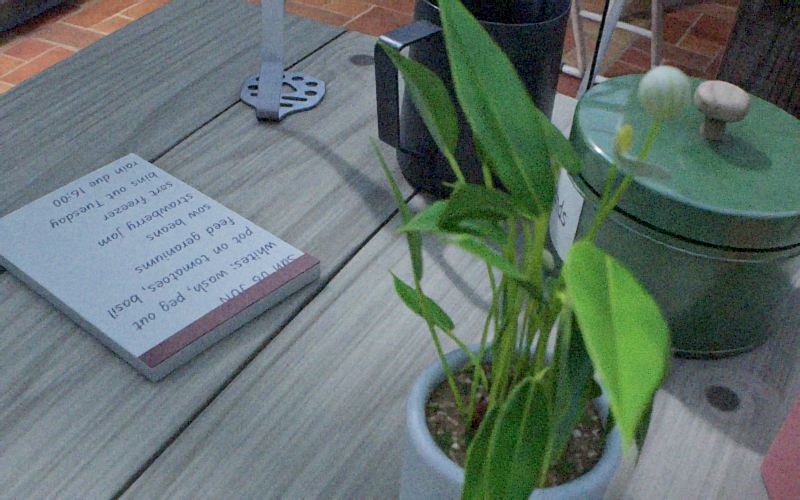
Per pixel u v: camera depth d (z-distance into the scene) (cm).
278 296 43.2
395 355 41.8
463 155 47.3
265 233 45.5
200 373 40.3
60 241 44.3
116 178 48.0
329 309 43.5
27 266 42.9
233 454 37.5
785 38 74.6
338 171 51.2
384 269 45.8
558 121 56.9
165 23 62.8
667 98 20.5
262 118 54.1
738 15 75.4
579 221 41.7
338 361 41.3
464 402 31.4
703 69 235.4
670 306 41.0
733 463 39.2
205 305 41.8
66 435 37.6
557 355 23.2
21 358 40.2
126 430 37.9
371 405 39.8
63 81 56.6
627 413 16.5
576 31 200.7
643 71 230.4
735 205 37.0
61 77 57.0
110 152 51.3
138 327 40.6
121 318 40.9
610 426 28.0
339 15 238.5
